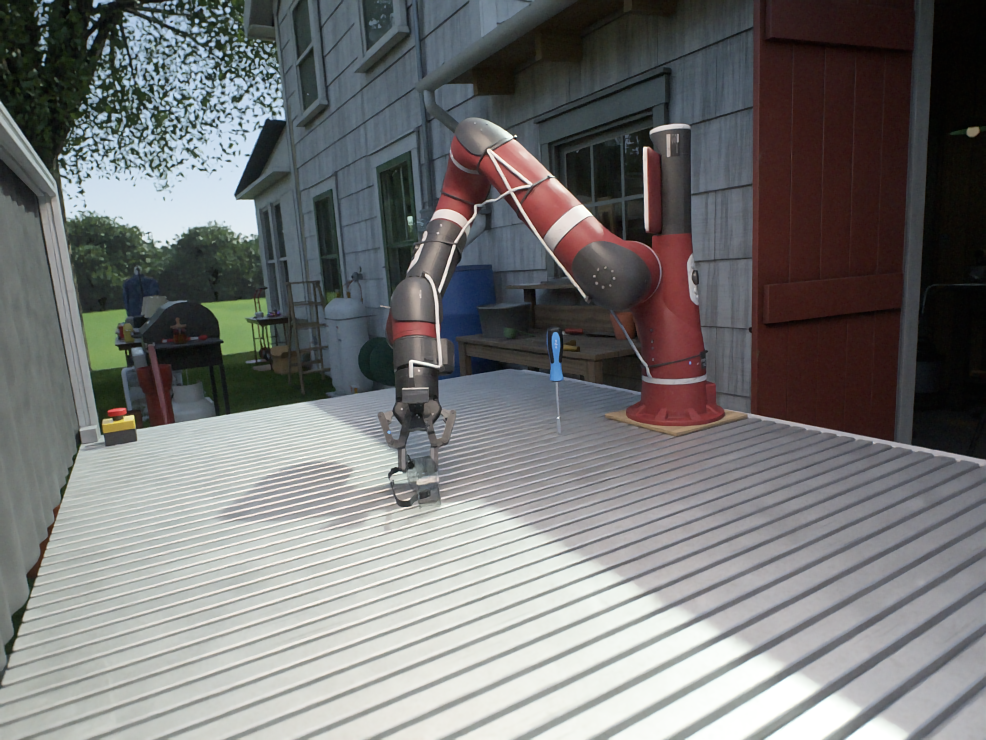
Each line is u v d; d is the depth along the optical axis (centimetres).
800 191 174.0
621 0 272.8
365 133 563.5
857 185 181.4
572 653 58.0
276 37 755.6
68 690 56.2
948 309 481.5
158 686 56.0
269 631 63.7
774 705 48.5
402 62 479.3
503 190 120.1
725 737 45.6
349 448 130.6
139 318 802.6
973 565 66.9
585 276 115.7
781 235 173.7
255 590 72.5
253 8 744.1
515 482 102.8
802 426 124.4
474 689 52.9
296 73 693.3
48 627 67.5
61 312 147.5
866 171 181.9
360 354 528.7
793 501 87.3
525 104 352.8
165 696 54.5
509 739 47.0
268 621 66.5
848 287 182.8
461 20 398.2
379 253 576.8
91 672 58.7
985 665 51.2
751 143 235.8
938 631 56.1
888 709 47.1
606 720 48.2
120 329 674.9
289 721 50.4
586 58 305.6
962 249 467.7
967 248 464.8
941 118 466.7
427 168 456.9
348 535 86.2
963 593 61.8
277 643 61.5
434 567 76.0
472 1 379.1
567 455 115.3
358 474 112.5
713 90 246.4
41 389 112.9
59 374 137.4
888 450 105.7
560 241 116.8
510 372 209.5
